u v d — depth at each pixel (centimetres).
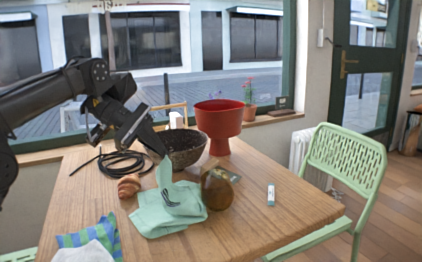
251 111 153.7
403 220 143.6
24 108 33.3
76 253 40.8
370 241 130.6
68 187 66.9
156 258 43.1
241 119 81.7
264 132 162.7
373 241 130.2
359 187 93.9
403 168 210.3
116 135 46.5
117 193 64.6
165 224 49.9
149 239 48.1
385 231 136.5
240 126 82.7
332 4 159.2
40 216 116.4
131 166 79.1
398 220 144.3
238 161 81.9
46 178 113.5
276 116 164.5
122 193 60.2
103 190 65.9
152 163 80.5
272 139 167.3
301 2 154.9
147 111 50.7
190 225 52.4
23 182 108.8
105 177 73.0
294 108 181.5
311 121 179.0
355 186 95.9
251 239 47.5
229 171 73.4
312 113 177.3
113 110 48.7
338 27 165.8
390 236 131.9
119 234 47.9
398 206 158.2
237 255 43.6
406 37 209.6
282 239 47.4
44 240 45.7
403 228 136.7
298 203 58.1
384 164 82.5
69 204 58.9
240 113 79.6
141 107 50.7
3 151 29.5
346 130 102.7
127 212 56.7
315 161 118.5
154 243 47.0
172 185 60.8
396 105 230.9
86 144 126.6
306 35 157.4
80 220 53.0
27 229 114.9
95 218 54.0
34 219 115.4
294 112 170.4
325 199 58.6
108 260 39.1
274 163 79.3
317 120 181.6
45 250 43.1
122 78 52.9
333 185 194.8
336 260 120.9
